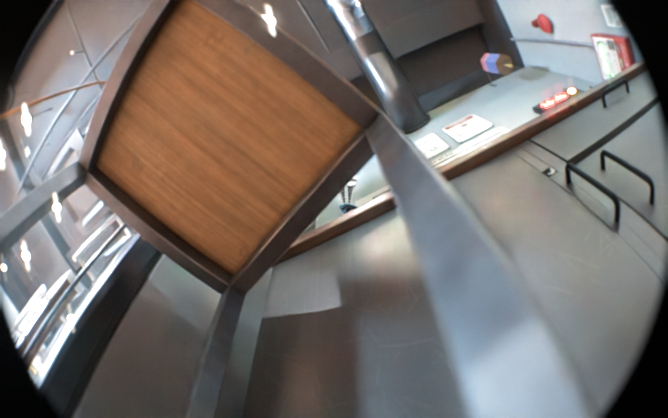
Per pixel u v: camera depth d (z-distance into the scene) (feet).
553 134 1.675
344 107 1.239
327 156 1.434
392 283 1.467
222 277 1.631
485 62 6.274
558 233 1.097
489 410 0.226
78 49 7.982
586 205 1.090
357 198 5.654
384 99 6.968
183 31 1.159
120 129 1.342
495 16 6.888
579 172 1.121
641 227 0.768
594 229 0.967
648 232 0.721
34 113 8.831
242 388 1.926
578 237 1.003
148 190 1.494
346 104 1.234
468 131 5.468
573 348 0.683
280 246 1.514
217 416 1.551
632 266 0.703
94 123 1.217
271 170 1.460
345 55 8.324
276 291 1.919
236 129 1.373
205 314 2.011
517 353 0.246
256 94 1.308
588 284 0.816
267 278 3.111
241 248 1.642
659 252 0.621
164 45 1.179
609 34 2.956
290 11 8.238
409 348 1.102
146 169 1.443
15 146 9.293
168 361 1.476
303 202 1.416
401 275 1.480
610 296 0.706
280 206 1.539
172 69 1.235
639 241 0.739
